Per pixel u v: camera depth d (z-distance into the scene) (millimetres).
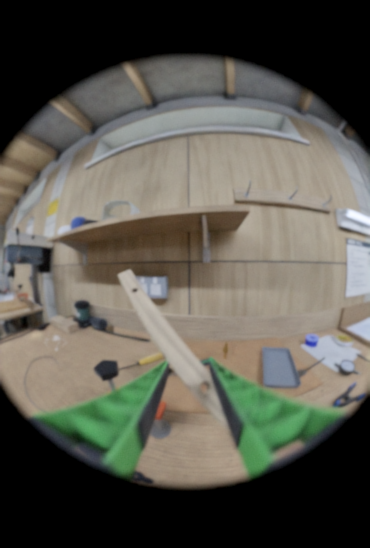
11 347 178
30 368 163
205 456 82
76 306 519
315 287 430
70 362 274
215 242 504
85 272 634
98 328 540
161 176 535
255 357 353
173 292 543
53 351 290
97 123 569
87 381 226
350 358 177
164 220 372
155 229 464
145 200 552
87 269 630
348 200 351
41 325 396
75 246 547
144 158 548
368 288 334
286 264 456
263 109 397
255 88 287
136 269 570
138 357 375
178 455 85
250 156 455
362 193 302
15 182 659
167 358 104
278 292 466
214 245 505
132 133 660
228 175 480
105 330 532
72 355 309
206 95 448
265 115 435
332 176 363
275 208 452
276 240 459
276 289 467
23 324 673
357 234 353
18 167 455
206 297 519
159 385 63
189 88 387
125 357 366
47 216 728
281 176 435
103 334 495
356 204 334
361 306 341
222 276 505
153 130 665
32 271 555
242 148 458
